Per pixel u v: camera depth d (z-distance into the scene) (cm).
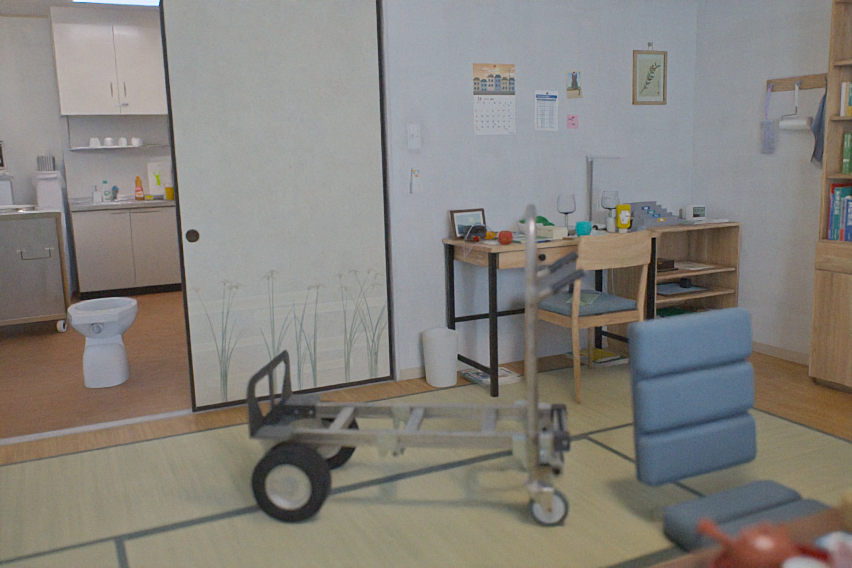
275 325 375.9
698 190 468.7
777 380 387.5
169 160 721.9
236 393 372.4
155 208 671.7
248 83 354.5
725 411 248.9
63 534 249.9
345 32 370.5
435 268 405.9
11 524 257.8
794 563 126.2
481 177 410.0
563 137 428.5
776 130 414.9
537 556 228.0
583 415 345.5
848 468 282.2
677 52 454.1
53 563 232.1
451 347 389.4
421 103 389.5
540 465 244.5
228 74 350.2
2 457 316.5
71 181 689.1
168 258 682.1
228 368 369.0
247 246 364.8
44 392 403.5
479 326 422.4
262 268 369.3
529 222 234.3
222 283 362.2
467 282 415.3
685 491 267.5
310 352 385.5
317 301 383.4
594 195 443.0
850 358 355.6
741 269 445.3
